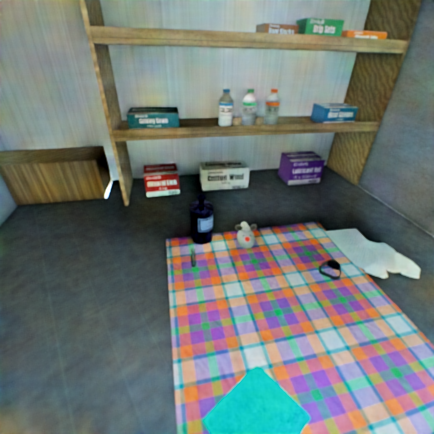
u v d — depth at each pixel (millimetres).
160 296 887
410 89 1251
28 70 1257
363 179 1626
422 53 1169
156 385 648
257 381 647
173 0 1225
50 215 1303
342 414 599
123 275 966
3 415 575
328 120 1469
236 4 1287
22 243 1110
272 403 606
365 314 838
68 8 1159
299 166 1595
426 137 1199
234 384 653
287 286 935
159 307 849
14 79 1264
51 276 953
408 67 1248
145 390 637
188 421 584
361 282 957
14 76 1258
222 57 1409
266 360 706
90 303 855
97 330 773
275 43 1104
